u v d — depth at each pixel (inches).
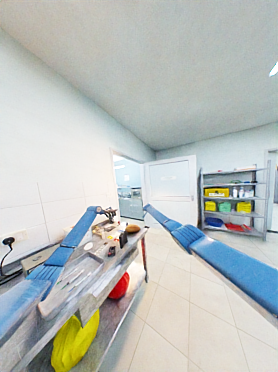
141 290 35.77
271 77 33.74
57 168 28.62
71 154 32.04
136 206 101.37
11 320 6.84
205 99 41.44
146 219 89.64
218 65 29.41
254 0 18.97
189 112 48.71
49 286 12.40
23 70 23.24
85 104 36.72
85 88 34.21
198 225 86.03
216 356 21.58
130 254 25.16
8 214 20.73
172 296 33.38
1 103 20.42
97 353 19.57
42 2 18.06
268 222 72.86
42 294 10.90
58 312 12.95
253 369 19.89
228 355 21.62
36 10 18.84
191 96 39.63
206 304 30.74
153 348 23.05
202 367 20.39
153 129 62.33
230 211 71.10
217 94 39.32
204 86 35.72
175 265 45.80
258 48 26.02
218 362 20.85
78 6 18.65
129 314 29.32
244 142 69.20
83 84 32.85
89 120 38.01
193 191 67.38
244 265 7.42
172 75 31.50
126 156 60.52
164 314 28.91
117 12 19.51
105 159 44.55
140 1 18.46
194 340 23.91
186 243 12.58
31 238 23.57
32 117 24.36
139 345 23.58
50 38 22.43
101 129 42.98
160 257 51.21
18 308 7.71
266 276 6.36
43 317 11.71
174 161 70.04
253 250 52.76
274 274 6.31
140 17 20.24
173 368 20.44
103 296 18.54
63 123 30.25
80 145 34.70
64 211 29.72
